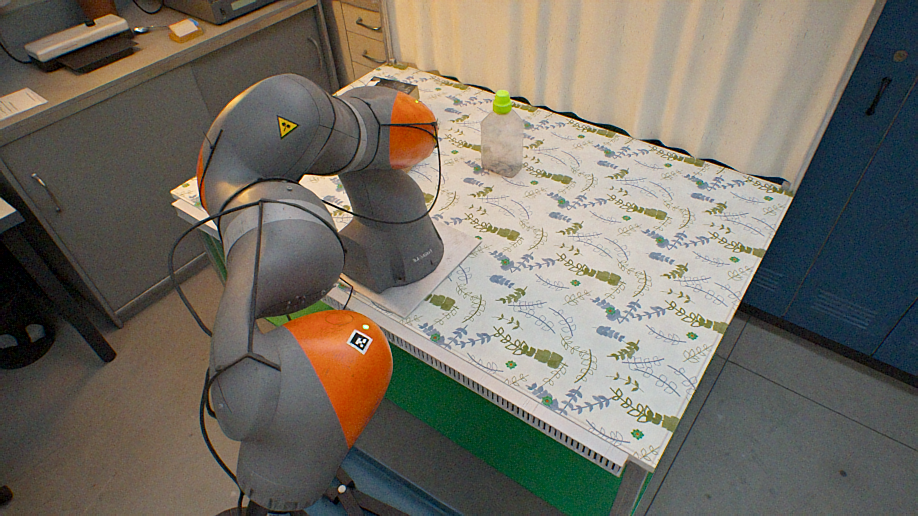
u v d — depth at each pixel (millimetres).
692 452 1892
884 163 1615
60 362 2236
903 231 1693
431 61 2148
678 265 1414
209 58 2210
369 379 560
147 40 2145
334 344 549
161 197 2260
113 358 2234
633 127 1789
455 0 1898
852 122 1602
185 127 2219
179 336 2307
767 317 2238
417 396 1808
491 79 2020
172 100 2133
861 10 1292
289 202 668
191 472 1902
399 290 1374
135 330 2337
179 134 2211
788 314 2109
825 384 2054
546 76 1887
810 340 2181
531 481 1604
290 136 753
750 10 1413
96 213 2080
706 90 1595
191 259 2494
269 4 2352
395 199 1277
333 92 2775
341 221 1573
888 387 2037
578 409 1145
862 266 1831
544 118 1907
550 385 1186
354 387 548
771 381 2074
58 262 2268
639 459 1070
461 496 1815
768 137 1570
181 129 2209
